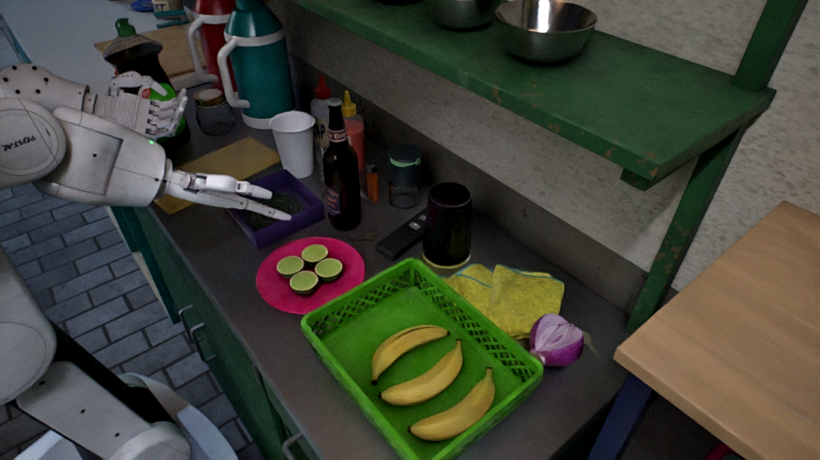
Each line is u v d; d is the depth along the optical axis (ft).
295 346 2.395
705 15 1.742
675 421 2.280
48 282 6.558
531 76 1.708
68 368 2.502
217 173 3.429
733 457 2.055
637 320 2.386
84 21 5.486
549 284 2.623
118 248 7.057
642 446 2.193
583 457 2.733
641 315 2.355
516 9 1.879
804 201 1.736
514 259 2.845
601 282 2.609
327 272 2.643
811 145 1.655
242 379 3.441
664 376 1.237
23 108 1.650
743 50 1.696
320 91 3.368
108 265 6.809
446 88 2.935
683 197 1.959
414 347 2.326
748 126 1.778
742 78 1.636
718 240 2.031
